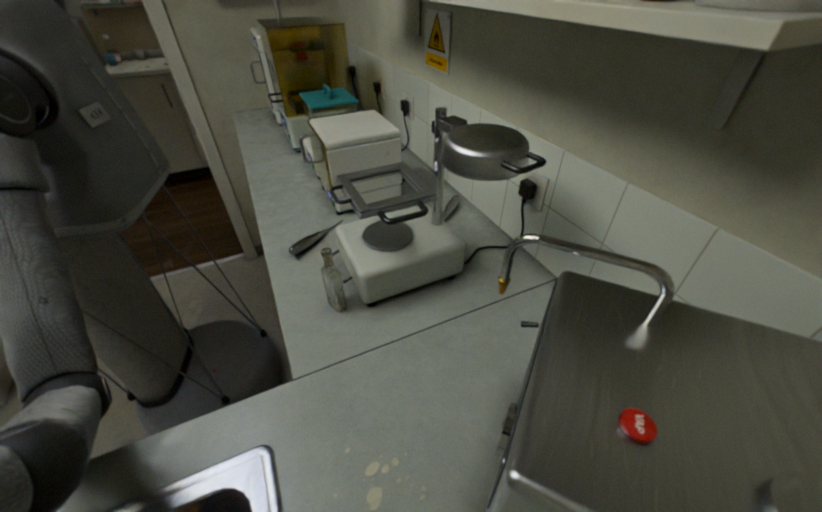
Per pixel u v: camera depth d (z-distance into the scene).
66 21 0.855
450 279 0.832
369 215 0.647
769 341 0.365
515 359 0.663
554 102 0.708
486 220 1.023
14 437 0.323
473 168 0.566
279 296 0.795
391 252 0.754
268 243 0.947
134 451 0.543
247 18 1.622
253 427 0.570
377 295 0.749
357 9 1.530
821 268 0.420
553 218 0.791
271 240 0.957
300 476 0.515
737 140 0.458
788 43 0.269
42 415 0.387
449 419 0.577
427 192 0.684
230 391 1.403
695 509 0.254
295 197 1.134
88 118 0.807
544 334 0.381
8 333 0.599
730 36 0.281
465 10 0.879
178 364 1.436
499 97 0.854
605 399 0.318
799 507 0.243
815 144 0.396
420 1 1.045
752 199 0.461
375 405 0.597
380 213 0.644
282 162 1.336
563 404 0.315
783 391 0.322
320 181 1.216
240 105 1.808
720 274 0.513
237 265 2.273
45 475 0.319
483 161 0.556
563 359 0.350
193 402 1.369
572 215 0.738
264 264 2.278
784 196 0.432
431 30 1.032
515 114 0.820
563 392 0.324
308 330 0.720
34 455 0.319
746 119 0.444
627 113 0.580
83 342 0.663
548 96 0.718
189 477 0.511
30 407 0.431
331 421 0.576
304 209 1.077
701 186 0.511
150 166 0.990
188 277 2.190
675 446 0.287
